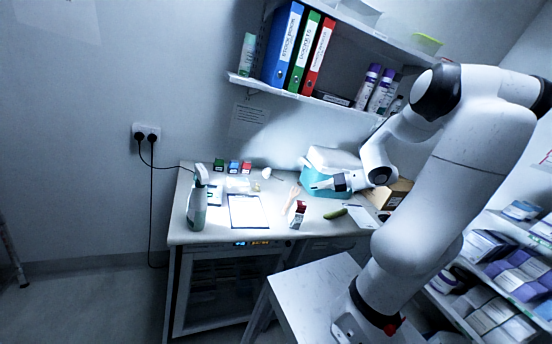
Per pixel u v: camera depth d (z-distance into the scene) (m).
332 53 1.111
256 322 0.724
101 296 1.258
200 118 1.078
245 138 1.213
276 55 0.849
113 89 0.909
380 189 1.286
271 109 1.170
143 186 1.176
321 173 1.127
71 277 1.307
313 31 0.815
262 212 0.938
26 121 0.887
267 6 0.885
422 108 0.426
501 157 0.339
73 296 1.229
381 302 0.492
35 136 0.920
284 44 0.807
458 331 1.585
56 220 1.132
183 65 0.938
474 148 0.350
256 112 1.151
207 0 0.851
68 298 1.216
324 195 1.214
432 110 0.412
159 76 0.932
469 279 1.437
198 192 0.682
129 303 1.260
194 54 0.929
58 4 0.751
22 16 0.745
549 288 1.110
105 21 0.800
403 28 1.161
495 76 0.379
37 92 0.850
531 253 1.181
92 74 0.865
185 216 0.792
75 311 1.175
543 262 1.126
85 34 0.803
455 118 0.388
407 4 1.102
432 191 0.394
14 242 1.130
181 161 1.139
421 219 0.394
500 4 1.271
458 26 1.259
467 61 1.413
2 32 0.752
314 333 0.554
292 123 1.255
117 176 1.104
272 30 0.920
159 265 1.500
